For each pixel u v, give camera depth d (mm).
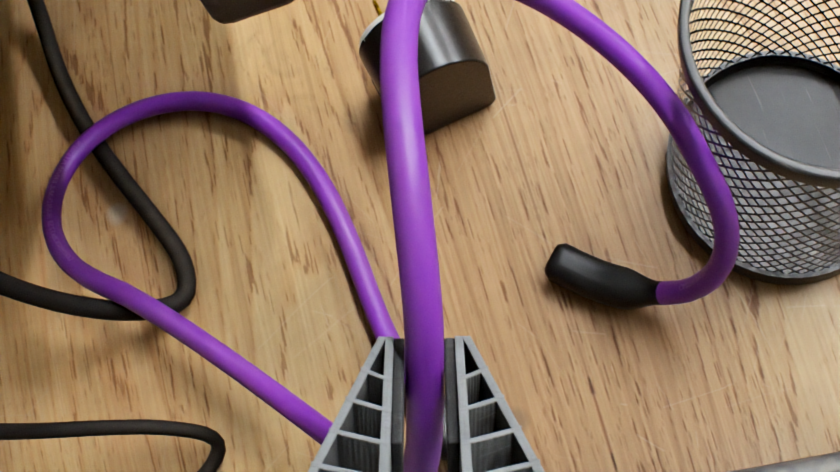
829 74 351
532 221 358
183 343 330
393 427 182
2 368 374
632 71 271
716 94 358
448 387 193
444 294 355
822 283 334
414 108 195
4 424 280
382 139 377
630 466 327
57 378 369
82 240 385
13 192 397
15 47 420
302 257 368
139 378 363
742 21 368
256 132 386
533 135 368
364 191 372
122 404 361
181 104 388
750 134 351
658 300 324
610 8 379
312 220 371
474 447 176
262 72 394
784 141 349
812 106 351
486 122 372
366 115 381
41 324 377
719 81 359
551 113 369
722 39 332
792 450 319
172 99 388
